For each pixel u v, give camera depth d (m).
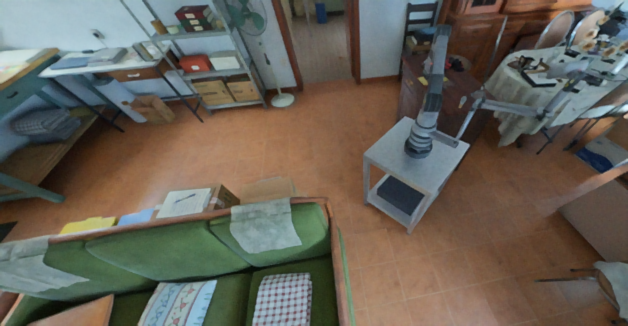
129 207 1.972
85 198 2.040
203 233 0.932
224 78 2.554
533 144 2.367
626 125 1.809
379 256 1.670
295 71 2.829
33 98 2.429
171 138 2.526
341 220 1.858
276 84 2.719
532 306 1.454
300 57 3.716
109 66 2.015
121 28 2.153
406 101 1.957
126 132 2.605
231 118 2.733
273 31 2.414
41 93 2.408
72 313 0.991
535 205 1.913
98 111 2.552
